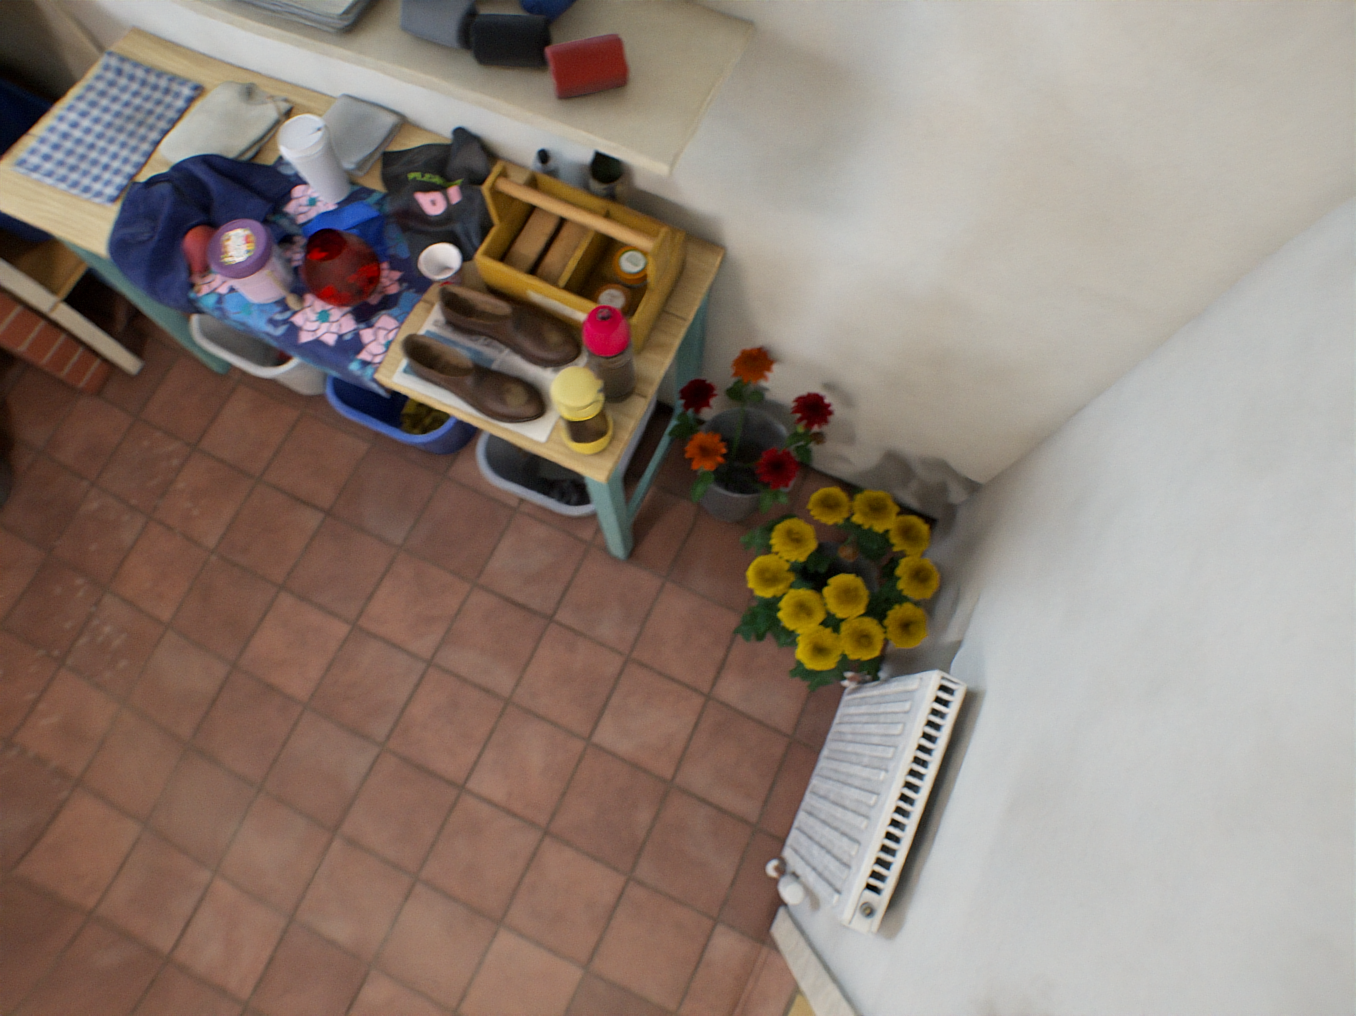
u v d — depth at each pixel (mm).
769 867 1774
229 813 1816
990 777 1032
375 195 1387
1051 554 1173
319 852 1792
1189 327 1012
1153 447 981
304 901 1758
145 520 2038
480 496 2055
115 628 1950
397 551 2012
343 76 1390
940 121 925
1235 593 676
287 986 1699
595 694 1898
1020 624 1171
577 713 1885
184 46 1520
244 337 2087
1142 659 792
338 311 1315
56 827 1802
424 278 1334
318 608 1968
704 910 1754
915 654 1663
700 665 1918
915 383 1483
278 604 1970
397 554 2010
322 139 1246
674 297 1322
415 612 1962
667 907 1756
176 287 1332
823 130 1024
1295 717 541
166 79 1467
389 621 1955
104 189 1396
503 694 1900
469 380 1207
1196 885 561
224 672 1918
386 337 1300
